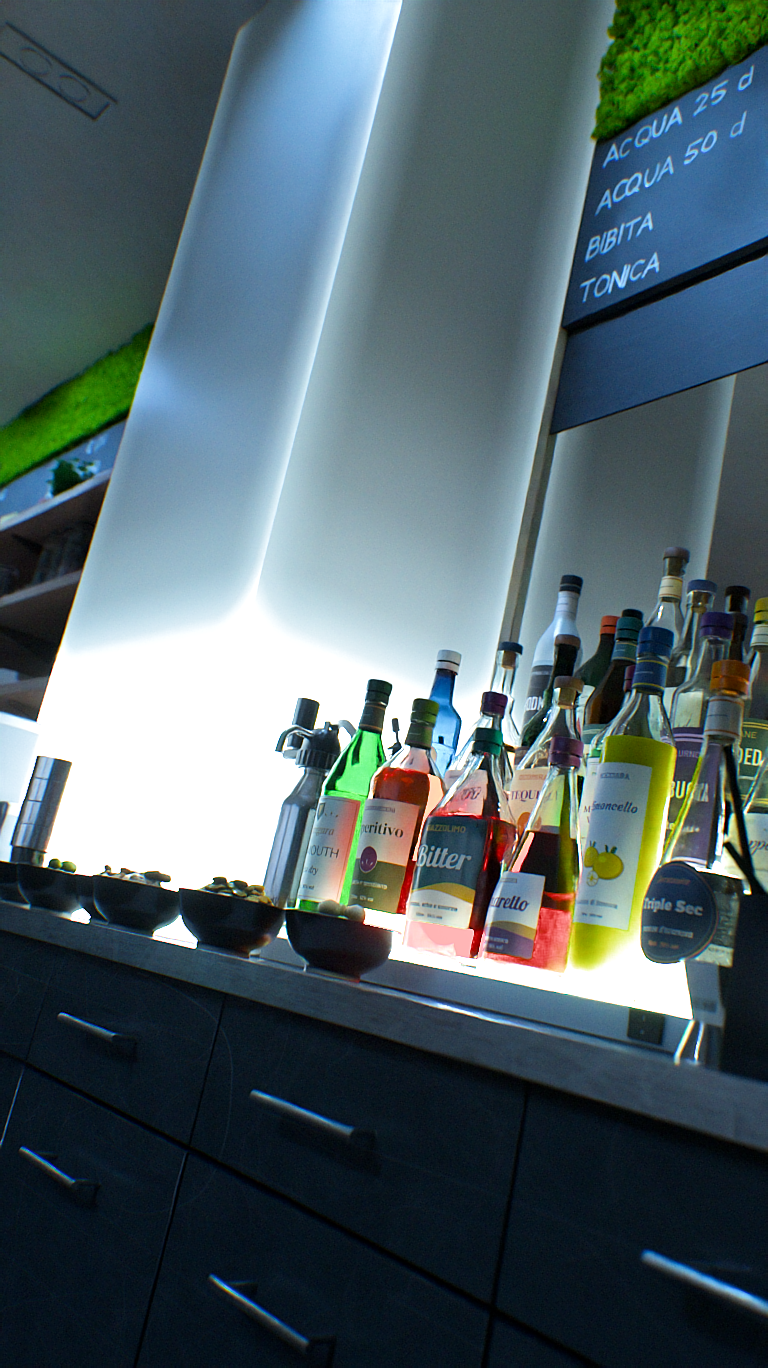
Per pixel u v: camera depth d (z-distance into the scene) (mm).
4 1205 1179
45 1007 1260
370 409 1643
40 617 2971
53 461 3931
